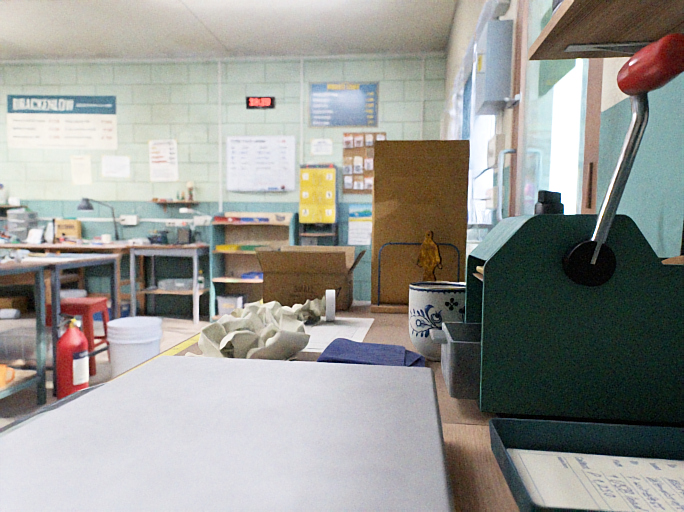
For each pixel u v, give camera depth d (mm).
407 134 4998
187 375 340
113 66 5278
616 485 299
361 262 5127
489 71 1962
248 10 4134
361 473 208
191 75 5195
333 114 5057
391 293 921
